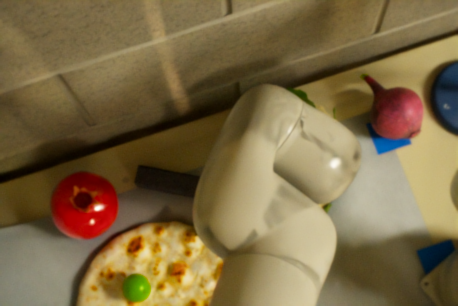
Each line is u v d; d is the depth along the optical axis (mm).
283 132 655
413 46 1166
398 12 1017
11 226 1087
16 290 1043
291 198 611
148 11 796
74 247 1073
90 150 1143
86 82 912
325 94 1114
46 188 1099
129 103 1018
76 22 770
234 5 846
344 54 1103
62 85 906
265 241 592
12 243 1064
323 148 662
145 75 948
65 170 1105
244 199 593
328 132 668
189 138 1108
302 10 915
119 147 1110
